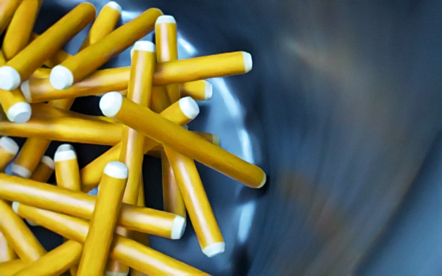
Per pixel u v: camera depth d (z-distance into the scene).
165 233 0.349
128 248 0.347
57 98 0.371
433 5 0.211
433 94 0.187
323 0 0.310
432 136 0.169
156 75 0.374
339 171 0.264
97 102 0.429
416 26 0.221
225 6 0.399
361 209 0.200
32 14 0.406
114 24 0.428
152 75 0.365
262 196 0.409
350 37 0.285
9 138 0.384
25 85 0.367
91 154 0.420
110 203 0.336
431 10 0.212
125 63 0.436
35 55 0.366
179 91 0.403
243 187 0.414
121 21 0.445
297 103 0.355
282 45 0.363
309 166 0.323
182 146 0.361
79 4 0.447
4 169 0.394
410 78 0.214
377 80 0.249
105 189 0.335
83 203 0.352
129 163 0.361
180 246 0.404
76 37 0.442
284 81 0.370
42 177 0.404
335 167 0.274
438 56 0.195
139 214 0.350
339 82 0.296
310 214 0.285
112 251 0.349
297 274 0.230
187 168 0.371
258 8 0.373
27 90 0.367
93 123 0.380
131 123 0.340
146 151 0.375
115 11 0.429
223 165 0.379
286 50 0.360
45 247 0.404
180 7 0.430
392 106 0.224
